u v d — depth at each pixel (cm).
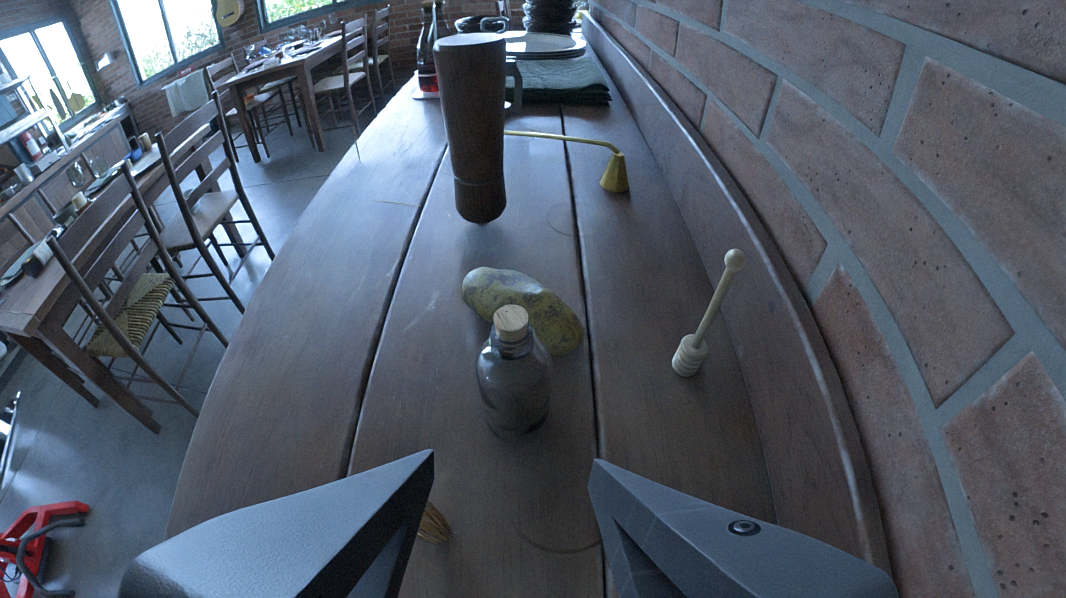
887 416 13.7
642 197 42.3
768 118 25.5
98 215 58.1
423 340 29.2
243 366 26.8
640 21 56.2
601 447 23.8
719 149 34.8
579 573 18.3
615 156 40.8
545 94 60.4
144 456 94.5
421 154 49.4
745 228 26.5
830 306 19.6
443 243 36.7
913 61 9.9
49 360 76.9
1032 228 5.5
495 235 37.5
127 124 291.9
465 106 27.1
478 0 268.5
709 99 36.0
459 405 25.6
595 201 41.5
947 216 10.0
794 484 18.1
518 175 45.0
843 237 18.4
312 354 28.0
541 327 26.3
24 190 103.6
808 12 16.7
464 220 39.1
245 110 219.6
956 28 6.6
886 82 12.2
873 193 15.0
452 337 29.4
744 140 29.7
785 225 24.8
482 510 20.9
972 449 7.6
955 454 8.5
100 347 75.7
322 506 5.1
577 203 41.3
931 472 9.8
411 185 44.0
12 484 62.3
